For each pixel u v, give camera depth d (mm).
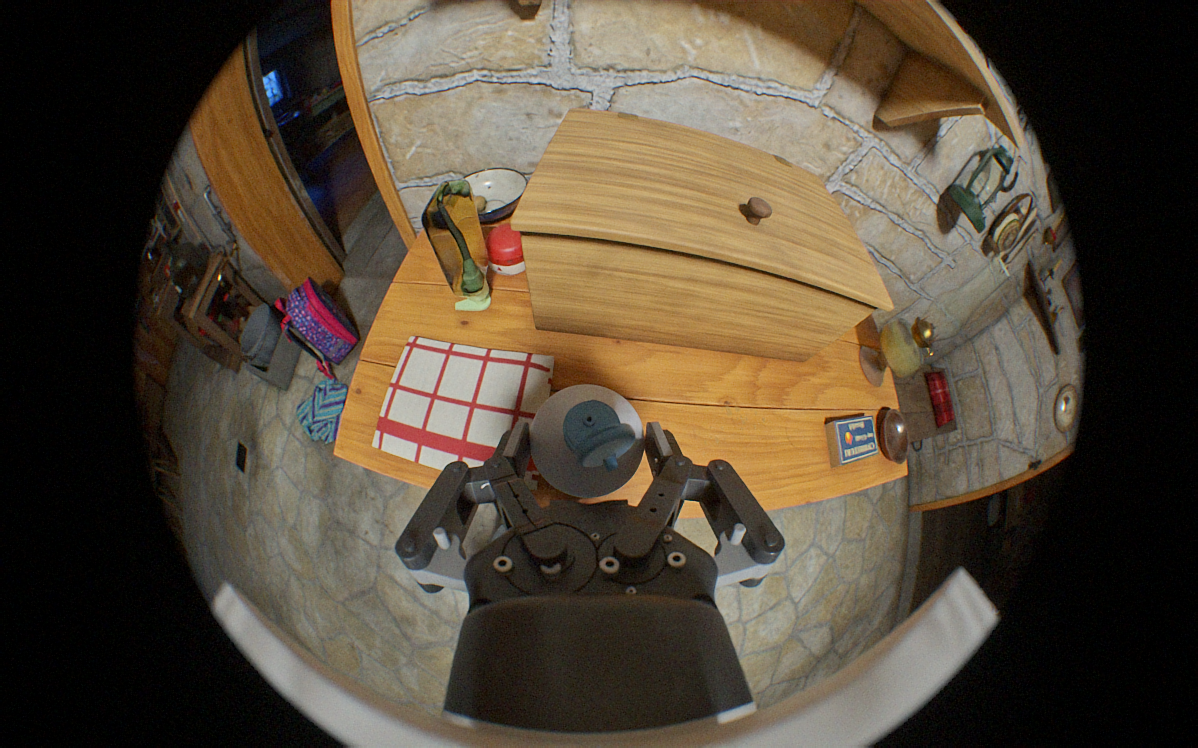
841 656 551
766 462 316
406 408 280
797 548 894
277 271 697
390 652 472
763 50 237
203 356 679
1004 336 470
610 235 201
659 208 217
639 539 77
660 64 298
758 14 181
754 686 549
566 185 218
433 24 195
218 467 473
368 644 452
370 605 568
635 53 284
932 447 938
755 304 278
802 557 874
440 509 89
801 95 286
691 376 357
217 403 636
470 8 188
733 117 360
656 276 256
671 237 202
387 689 328
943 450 842
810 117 315
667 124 317
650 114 381
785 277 236
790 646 651
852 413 362
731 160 290
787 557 876
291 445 770
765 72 271
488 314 361
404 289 362
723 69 287
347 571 609
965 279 468
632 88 341
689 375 358
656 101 358
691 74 306
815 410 357
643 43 267
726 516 101
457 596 697
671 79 320
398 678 399
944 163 234
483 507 874
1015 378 370
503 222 440
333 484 767
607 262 245
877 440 345
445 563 72
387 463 258
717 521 108
